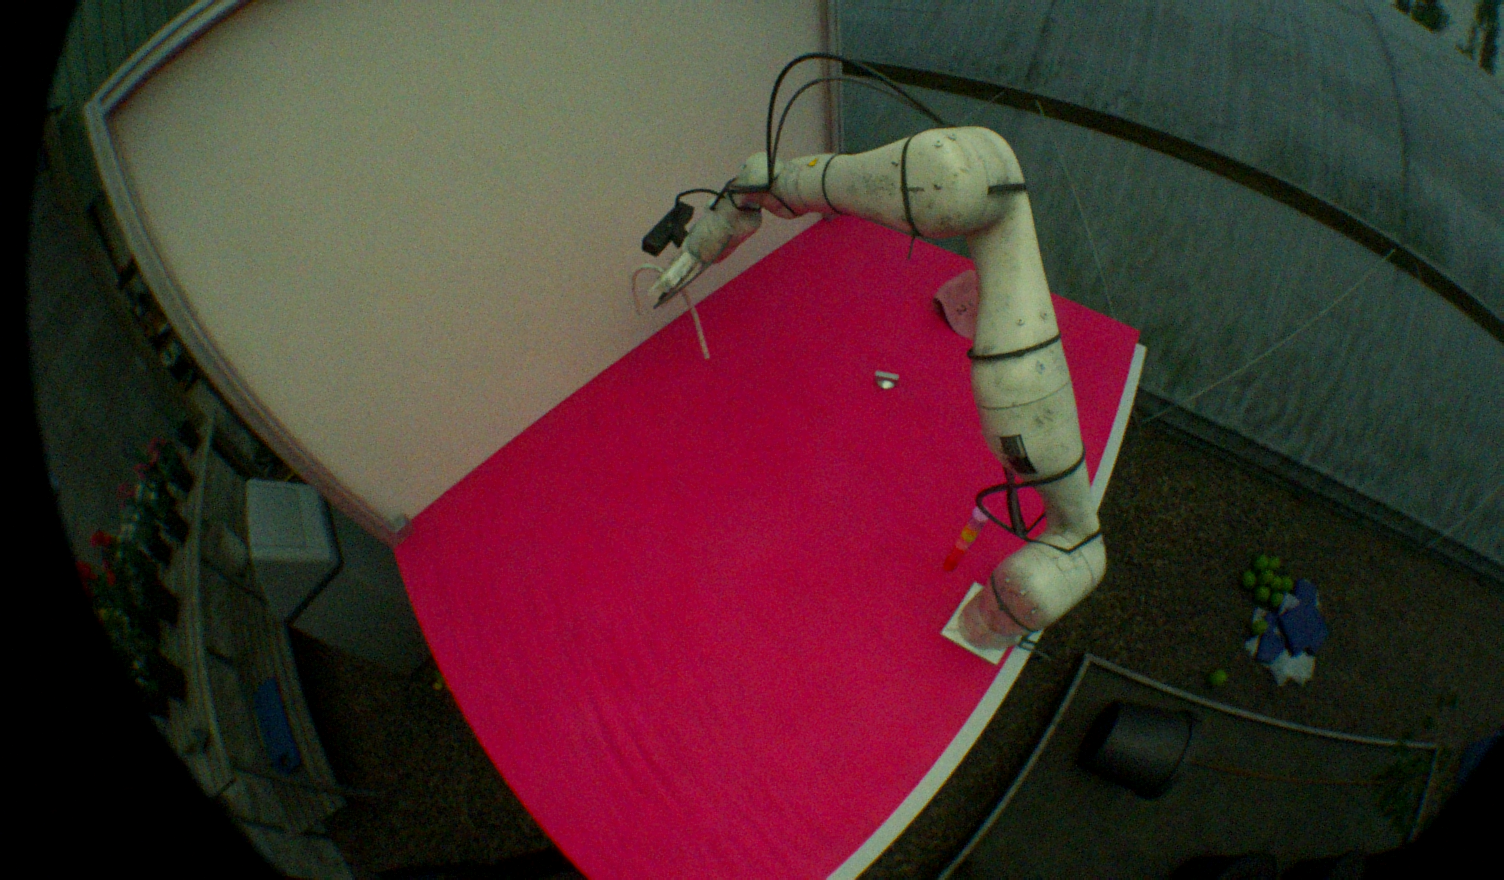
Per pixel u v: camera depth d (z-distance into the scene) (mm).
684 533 725
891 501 773
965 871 450
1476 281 607
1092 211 1744
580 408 941
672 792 363
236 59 197
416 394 641
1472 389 575
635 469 826
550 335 879
